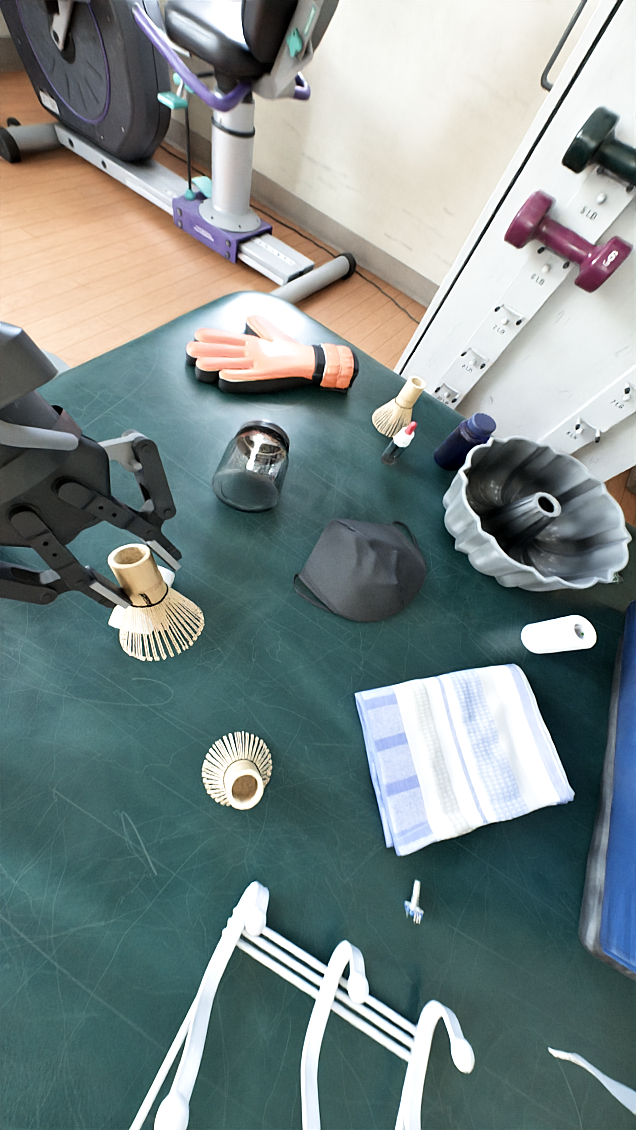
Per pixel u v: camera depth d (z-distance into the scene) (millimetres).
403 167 1458
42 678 368
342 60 1334
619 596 594
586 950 377
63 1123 259
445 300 843
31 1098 261
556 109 569
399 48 1242
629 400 770
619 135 538
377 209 1606
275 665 426
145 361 572
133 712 375
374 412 640
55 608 397
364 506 553
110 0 1109
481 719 441
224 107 1054
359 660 451
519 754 434
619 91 525
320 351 608
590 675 518
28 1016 276
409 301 1763
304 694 420
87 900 309
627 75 513
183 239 1555
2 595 202
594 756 469
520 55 1125
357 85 1360
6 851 311
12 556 408
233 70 1025
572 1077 333
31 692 362
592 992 363
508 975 353
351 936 338
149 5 1158
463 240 1525
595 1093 332
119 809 340
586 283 640
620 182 566
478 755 421
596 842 414
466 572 543
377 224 1646
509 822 412
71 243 1383
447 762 413
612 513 540
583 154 540
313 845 361
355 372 612
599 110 513
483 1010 338
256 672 419
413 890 358
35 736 349
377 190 1557
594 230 620
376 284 1759
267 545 487
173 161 1803
